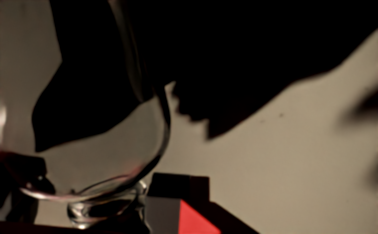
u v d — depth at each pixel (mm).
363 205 152
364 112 140
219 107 133
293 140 140
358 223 154
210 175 140
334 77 135
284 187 145
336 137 142
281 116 137
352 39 132
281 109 136
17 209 114
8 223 72
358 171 147
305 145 141
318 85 135
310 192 147
